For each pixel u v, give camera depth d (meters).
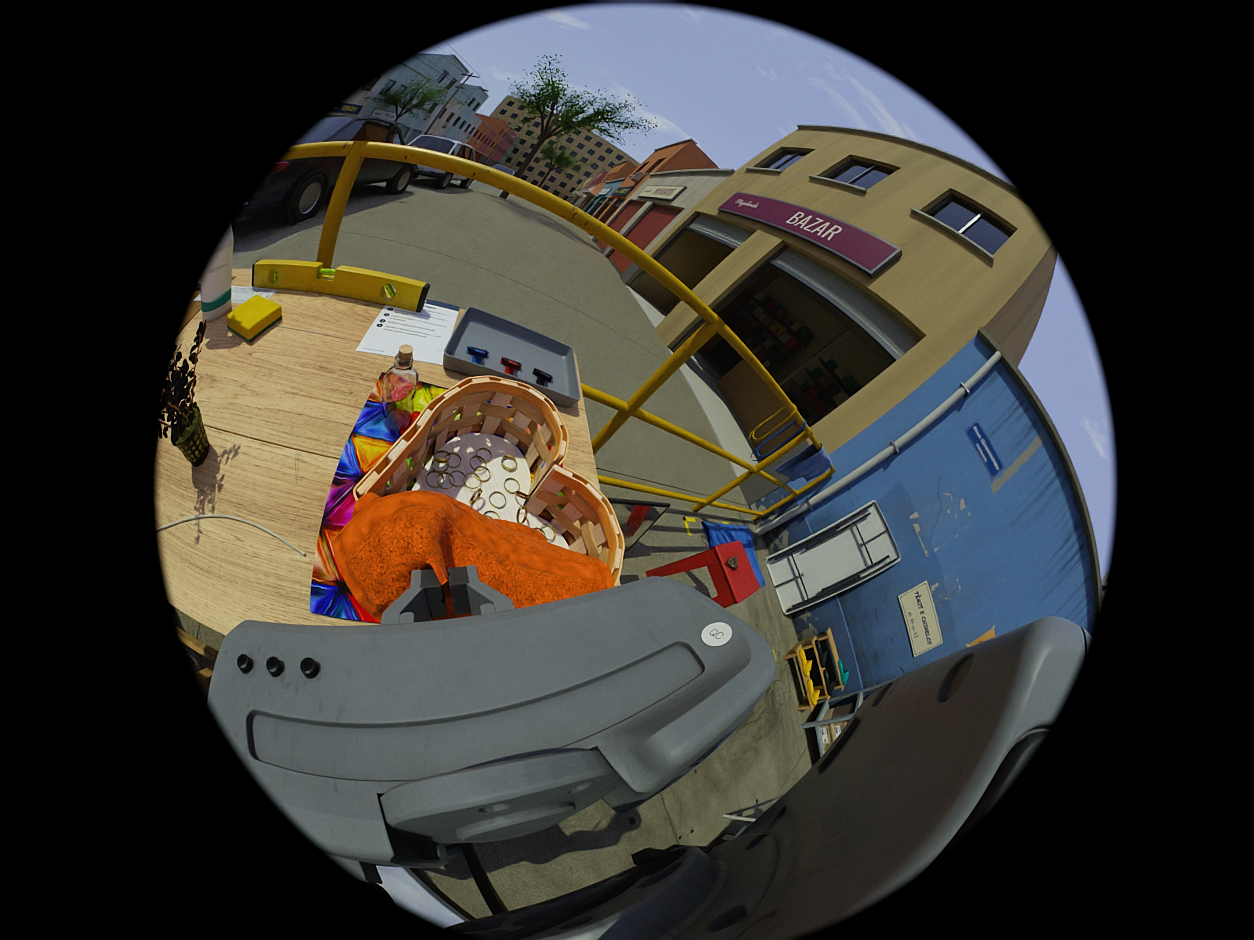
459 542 0.145
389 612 0.067
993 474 0.893
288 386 0.126
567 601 0.095
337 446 0.170
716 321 0.699
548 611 0.087
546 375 0.434
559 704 0.055
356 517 0.100
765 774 0.969
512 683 0.055
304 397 0.145
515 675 0.058
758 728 1.187
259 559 0.068
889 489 1.722
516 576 0.167
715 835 0.559
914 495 1.528
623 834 0.460
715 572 1.118
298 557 0.105
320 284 0.157
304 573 0.105
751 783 0.883
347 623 0.120
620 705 0.058
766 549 2.563
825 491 2.133
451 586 0.097
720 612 0.094
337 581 0.127
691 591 0.110
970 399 1.071
